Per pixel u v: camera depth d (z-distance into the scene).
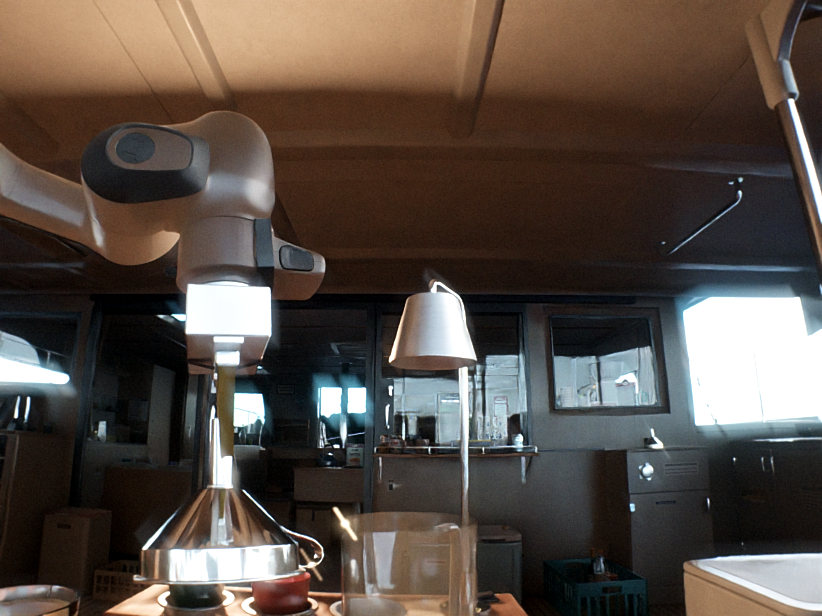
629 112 1.564
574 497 3.110
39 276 3.210
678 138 1.686
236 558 0.307
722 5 1.125
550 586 2.769
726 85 1.398
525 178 2.018
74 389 3.329
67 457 3.203
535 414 3.256
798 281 3.161
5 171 0.435
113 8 1.153
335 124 1.684
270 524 0.352
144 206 0.396
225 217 0.411
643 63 1.339
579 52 1.318
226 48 1.317
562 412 3.297
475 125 1.681
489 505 3.109
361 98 1.550
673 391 3.276
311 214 2.368
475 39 1.262
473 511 3.101
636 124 1.624
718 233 2.456
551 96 1.513
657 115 1.567
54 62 1.322
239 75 1.429
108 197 0.382
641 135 1.683
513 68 1.399
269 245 0.418
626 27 1.216
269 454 5.812
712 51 1.272
